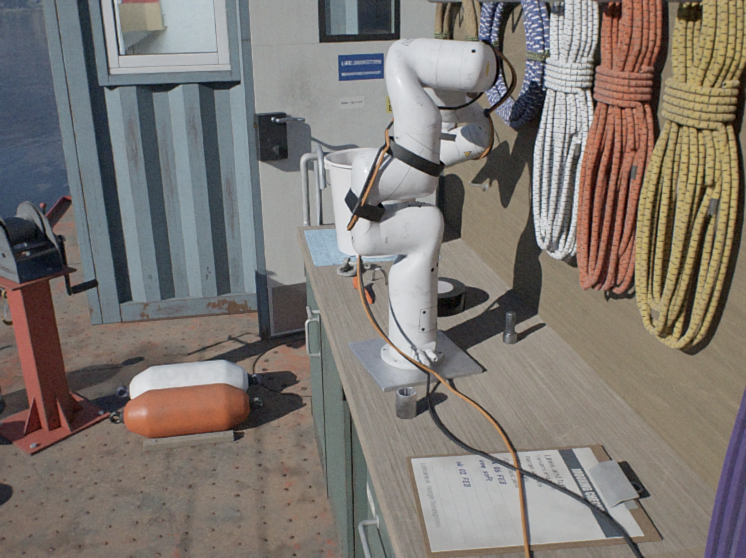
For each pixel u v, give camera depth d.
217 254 3.649
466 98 1.470
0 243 2.435
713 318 1.040
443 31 2.145
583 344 1.461
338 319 1.671
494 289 1.833
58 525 2.231
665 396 1.179
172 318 3.696
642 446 1.181
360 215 1.290
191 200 3.527
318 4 3.038
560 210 1.373
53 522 2.244
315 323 2.198
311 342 2.400
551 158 1.380
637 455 1.157
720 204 1.005
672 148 0.987
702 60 0.902
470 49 1.234
